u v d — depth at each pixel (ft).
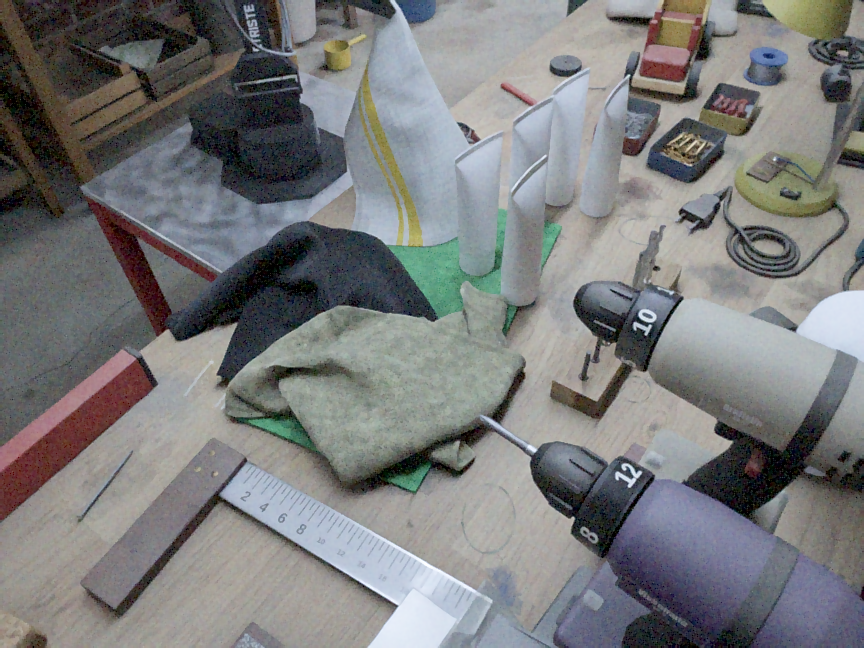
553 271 2.457
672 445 1.633
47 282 6.807
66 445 1.970
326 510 1.844
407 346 2.084
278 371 2.012
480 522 1.836
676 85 3.074
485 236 2.297
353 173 2.673
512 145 2.258
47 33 8.173
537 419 2.045
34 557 1.819
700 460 1.604
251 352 2.216
